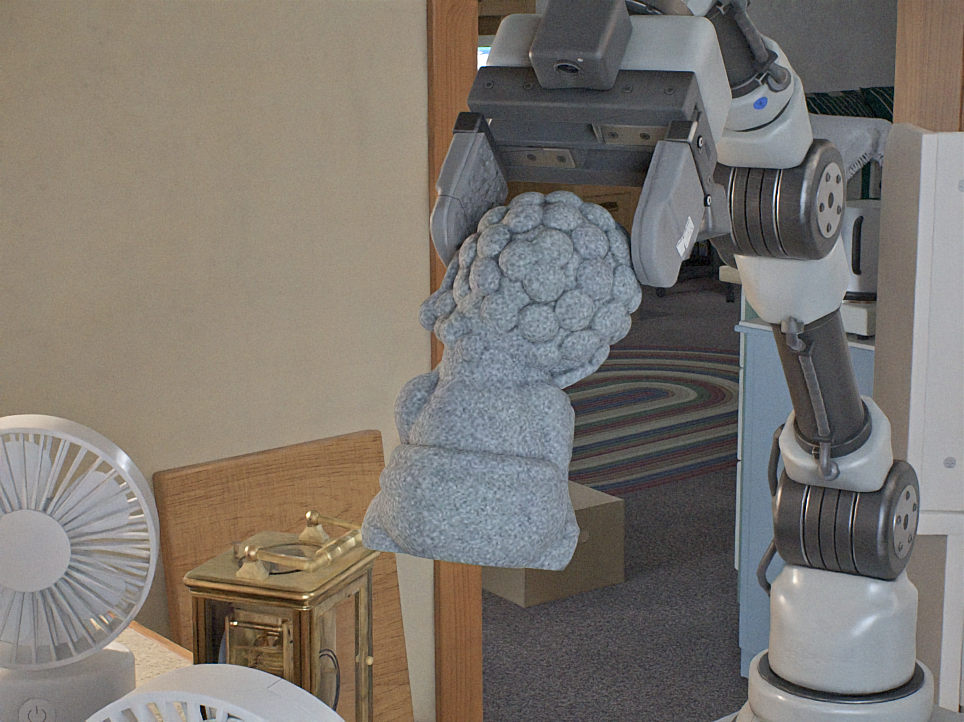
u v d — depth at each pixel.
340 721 0.597
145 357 1.904
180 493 1.921
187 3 1.869
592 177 0.741
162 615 1.970
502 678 3.489
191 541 1.930
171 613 1.936
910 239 2.014
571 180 0.747
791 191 0.904
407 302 2.125
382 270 2.092
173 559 1.918
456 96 2.104
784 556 1.105
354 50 2.016
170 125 1.879
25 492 0.960
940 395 2.024
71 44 1.791
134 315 1.887
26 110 1.771
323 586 0.892
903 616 1.085
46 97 1.783
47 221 1.805
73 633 1.006
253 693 0.593
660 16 0.718
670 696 3.395
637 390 5.961
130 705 0.602
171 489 1.914
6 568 0.966
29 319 1.809
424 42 2.079
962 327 2.006
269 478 1.994
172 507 1.915
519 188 7.904
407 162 2.091
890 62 9.866
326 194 2.023
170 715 0.596
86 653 0.983
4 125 1.758
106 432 1.888
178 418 1.943
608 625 3.775
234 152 1.935
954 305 2.001
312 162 2.003
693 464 5.027
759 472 3.378
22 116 1.769
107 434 1.889
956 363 2.015
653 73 0.701
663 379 6.123
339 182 2.032
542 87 0.714
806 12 9.343
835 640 1.081
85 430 0.976
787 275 0.949
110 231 1.853
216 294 1.949
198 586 0.899
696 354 6.538
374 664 2.086
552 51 0.694
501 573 3.939
